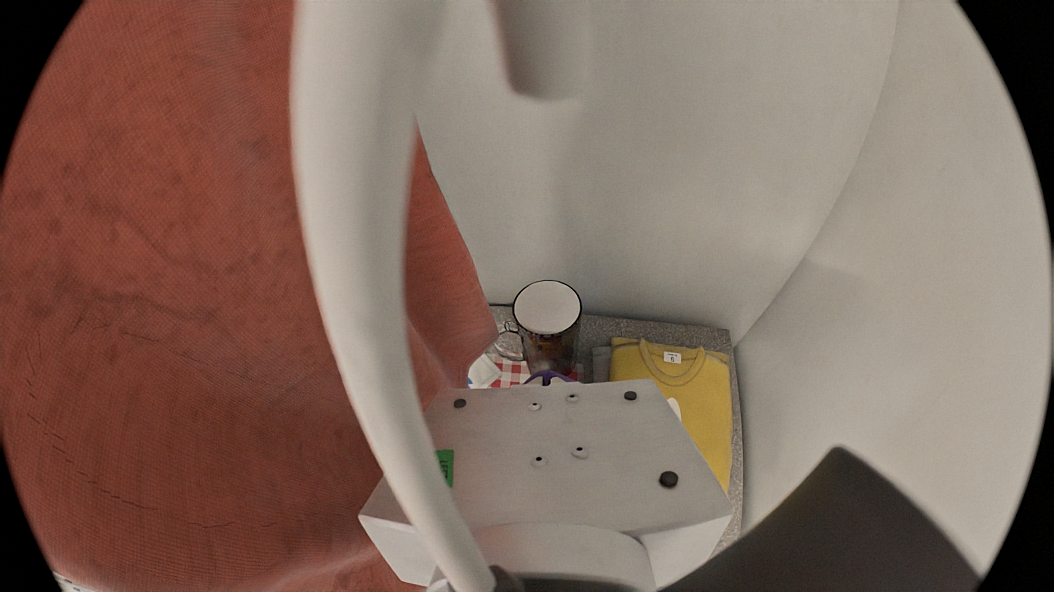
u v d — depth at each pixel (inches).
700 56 6.95
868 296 6.97
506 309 21.65
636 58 7.86
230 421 2.97
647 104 9.26
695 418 12.87
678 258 15.33
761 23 4.81
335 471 4.78
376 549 4.66
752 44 5.66
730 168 10.21
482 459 3.85
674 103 8.86
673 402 13.59
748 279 14.92
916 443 3.12
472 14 7.45
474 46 8.60
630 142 10.85
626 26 6.93
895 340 5.22
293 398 4.17
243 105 2.01
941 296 2.88
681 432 3.84
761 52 5.73
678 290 17.38
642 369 14.96
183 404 2.16
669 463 3.29
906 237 4.49
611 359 15.40
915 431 3.34
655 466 3.30
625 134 10.61
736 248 13.51
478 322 10.77
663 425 4.10
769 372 15.05
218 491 2.07
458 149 12.84
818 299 10.74
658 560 2.52
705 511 2.40
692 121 9.20
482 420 4.83
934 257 3.12
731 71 6.91
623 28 7.02
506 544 2.14
